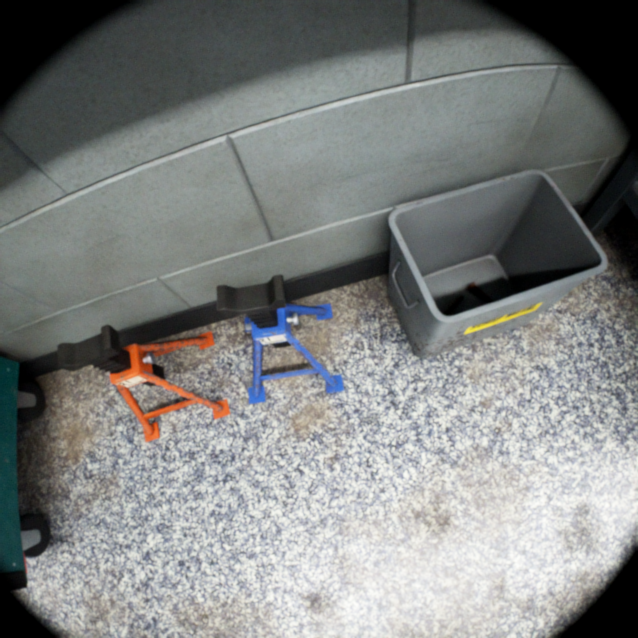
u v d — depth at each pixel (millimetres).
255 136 389
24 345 690
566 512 563
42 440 777
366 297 764
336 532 620
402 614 555
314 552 614
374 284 771
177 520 670
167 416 746
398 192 538
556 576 529
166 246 529
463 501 602
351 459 658
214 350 780
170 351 739
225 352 774
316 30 290
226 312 477
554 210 519
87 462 740
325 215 551
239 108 351
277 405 716
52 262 490
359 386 702
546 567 539
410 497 620
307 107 368
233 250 579
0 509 540
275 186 470
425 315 526
